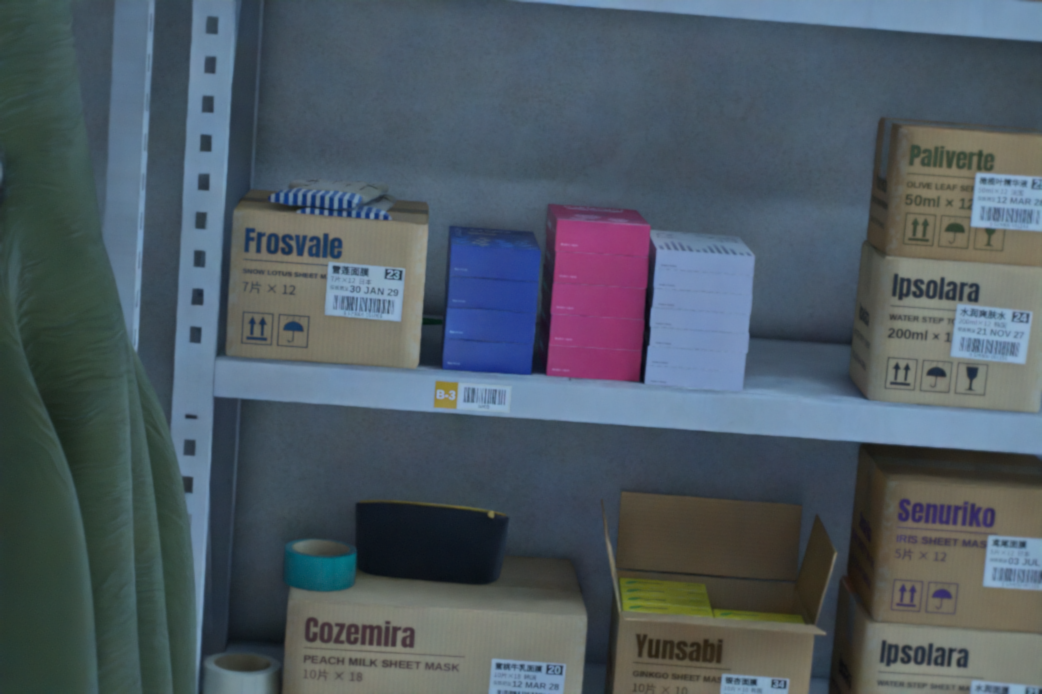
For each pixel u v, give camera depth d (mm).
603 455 3593
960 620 3161
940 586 3153
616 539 3616
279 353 3071
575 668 3162
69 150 1766
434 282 3540
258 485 3586
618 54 3488
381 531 3262
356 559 3213
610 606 3634
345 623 3133
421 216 3123
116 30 2889
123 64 2897
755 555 3400
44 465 1681
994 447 3092
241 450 3576
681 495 3607
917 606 3157
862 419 3080
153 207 3509
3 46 1700
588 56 3488
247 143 3486
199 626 3115
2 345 1700
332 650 3139
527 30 3479
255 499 3590
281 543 3603
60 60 1740
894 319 3087
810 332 3569
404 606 3138
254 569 3609
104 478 1793
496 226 3528
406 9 3469
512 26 3477
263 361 3058
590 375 3109
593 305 3093
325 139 3498
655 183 3523
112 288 1796
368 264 3055
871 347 3112
